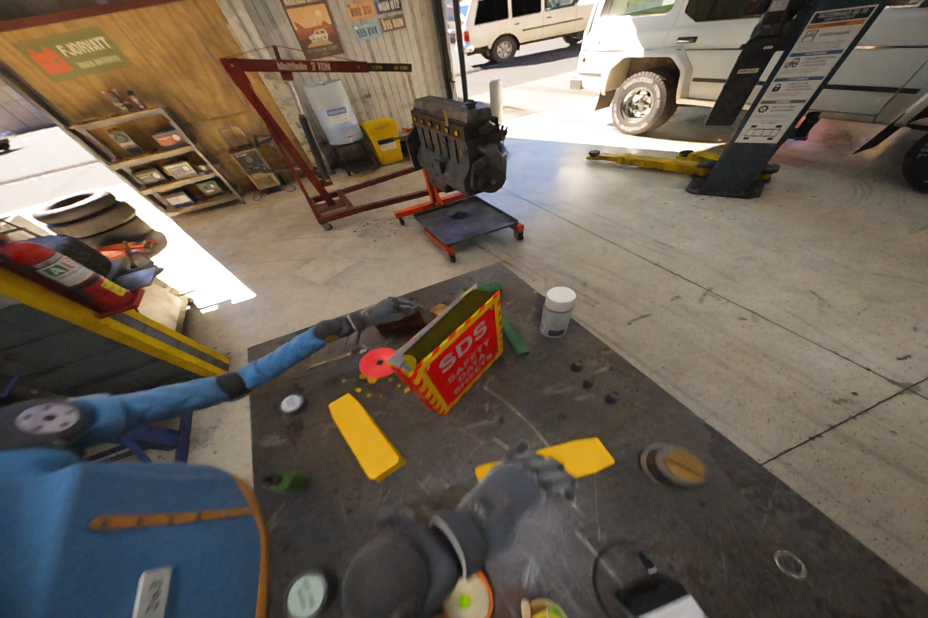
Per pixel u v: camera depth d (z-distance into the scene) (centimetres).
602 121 438.6
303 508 61.7
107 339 139.2
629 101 370.5
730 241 215.5
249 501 62.1
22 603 30.3
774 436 126.0
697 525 51.1
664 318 176.5
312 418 76.1
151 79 324.6
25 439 41.6
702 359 155.0
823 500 109.5
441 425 70.0
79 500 38.9
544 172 343.4
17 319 118.3
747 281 187.2
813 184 250.4
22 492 37.9
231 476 65.7
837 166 264.4
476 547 27.9
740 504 52.2
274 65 227.7
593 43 361.3
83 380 151.9
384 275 247.1
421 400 67.9
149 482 49.0
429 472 63.1
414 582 24.7
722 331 164.8
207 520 52.1
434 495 60.0
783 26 171.9
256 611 49.7
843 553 46.3
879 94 212.7
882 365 140.0
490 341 69.3
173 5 293.1
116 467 49.6
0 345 123.6
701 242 219.3
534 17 890.1
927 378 133.6
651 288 194.6
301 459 69.0
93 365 147.2
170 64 321.3
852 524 104.0
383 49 374.8
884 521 103.4
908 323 152.6
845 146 286.9
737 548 48.4
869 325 154.9
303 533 58.6
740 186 250.2
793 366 145.6
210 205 397.1
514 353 81.2
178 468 58.0
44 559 33.1
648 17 306.7
